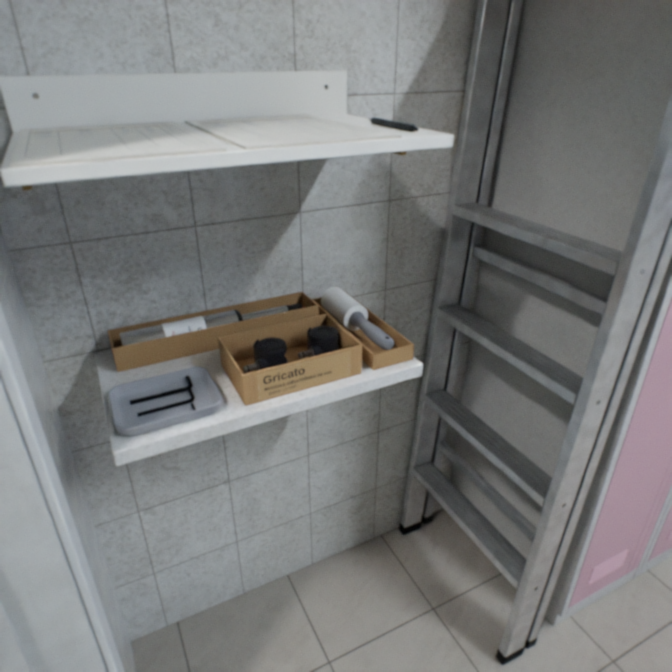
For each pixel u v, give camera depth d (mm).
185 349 902
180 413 759
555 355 1106
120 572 1165
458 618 1322
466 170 1084
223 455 1156
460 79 1024
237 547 1300
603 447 981
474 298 1304
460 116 1060
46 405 808
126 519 1111
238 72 828
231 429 760
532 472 1073
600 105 895
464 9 966
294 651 1250
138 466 1068
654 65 802
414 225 1125
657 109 812
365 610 1342
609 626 1302
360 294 1138
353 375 851
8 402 543
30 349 782
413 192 1087
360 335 969
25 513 602
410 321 1239
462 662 1226
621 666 1217
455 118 1057
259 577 1385
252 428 1161
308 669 1213
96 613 724
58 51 723
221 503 1213
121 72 767
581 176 957
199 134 700
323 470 1322
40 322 864
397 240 1121
